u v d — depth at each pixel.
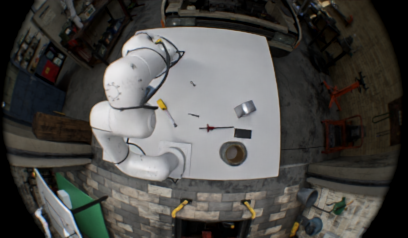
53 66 1.381
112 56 1.693
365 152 0.664
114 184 1.228
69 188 0.910
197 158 0.605
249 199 1.227
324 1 1.093
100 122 0.198
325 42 1.588
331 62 1.431
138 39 0.235
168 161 0.372
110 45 1.581
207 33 0.796
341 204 0.455
